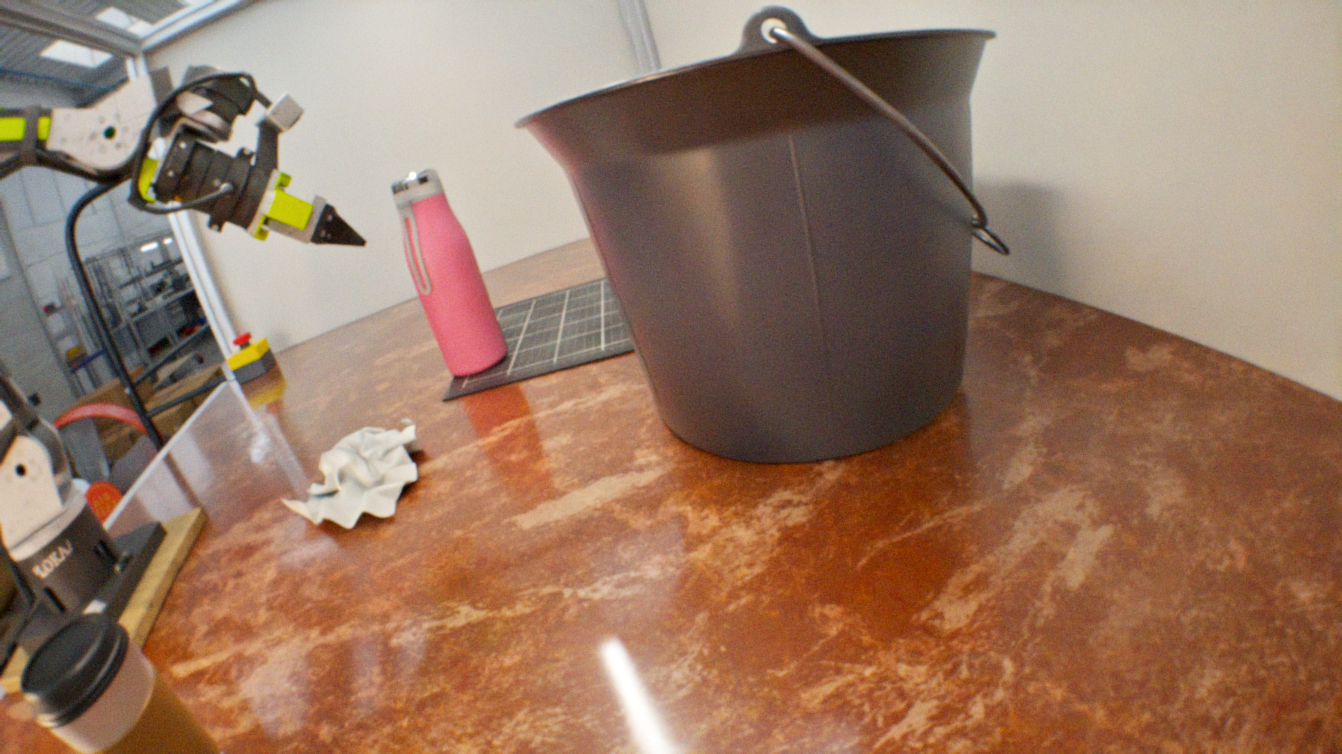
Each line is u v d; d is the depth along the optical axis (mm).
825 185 249
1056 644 177
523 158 1077
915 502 279
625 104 242
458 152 1031
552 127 283
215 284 924
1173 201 297
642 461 382
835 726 182
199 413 807
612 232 315
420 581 315
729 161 249
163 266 6873
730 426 340
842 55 209
